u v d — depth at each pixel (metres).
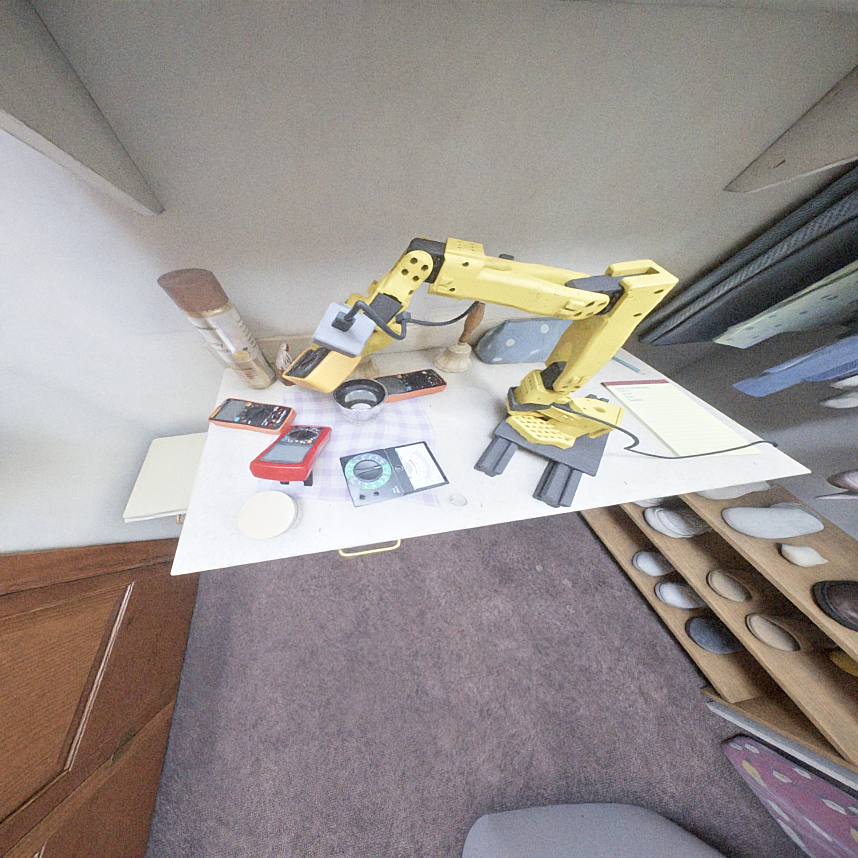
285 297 0.378
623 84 0.225
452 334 0.497
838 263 0.406
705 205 0.338
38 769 0.419
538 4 0.182
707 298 0.437
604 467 0.345
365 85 0.205
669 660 0.756
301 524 0.297
